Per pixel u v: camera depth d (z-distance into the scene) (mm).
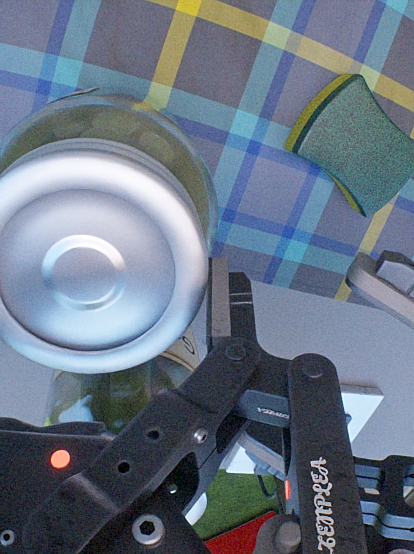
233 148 282
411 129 297
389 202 323
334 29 253
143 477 72
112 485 71
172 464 77
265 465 146
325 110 252
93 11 224
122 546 66
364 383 421
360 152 270
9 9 213
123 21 231
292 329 367
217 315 113
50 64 234
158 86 254
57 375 212
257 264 329
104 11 225
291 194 306
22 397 352
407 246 347
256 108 272
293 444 82
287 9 243
